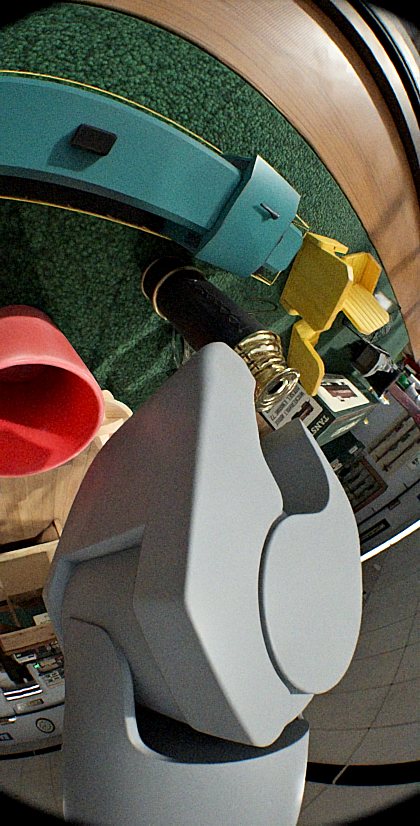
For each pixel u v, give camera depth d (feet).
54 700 8.369
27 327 0.431
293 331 1.340
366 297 1.264
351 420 1.931
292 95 0.357
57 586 0.214
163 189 0.293
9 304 0.510
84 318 0.681
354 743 2.259
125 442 0.268
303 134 0.491
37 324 0.464
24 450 0.568
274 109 0.396
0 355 0.339
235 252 0.438
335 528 0.219
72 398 0.625
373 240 1.085
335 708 4.458
